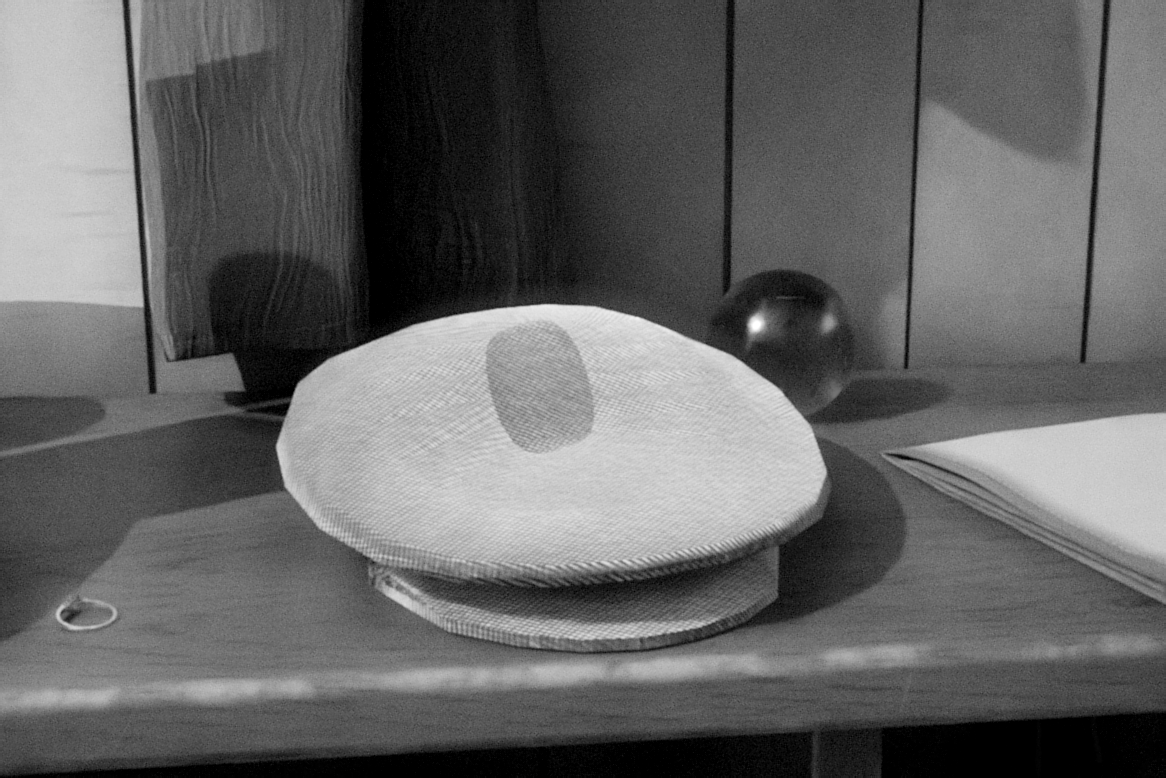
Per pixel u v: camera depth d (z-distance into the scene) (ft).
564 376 2.227
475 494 1.968
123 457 2.499
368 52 2.411
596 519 1.888
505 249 2.523
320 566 2.065
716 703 1.802
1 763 1.733
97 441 2.578
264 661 1.796
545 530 1.870
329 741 1.766
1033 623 1.883
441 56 2.404
